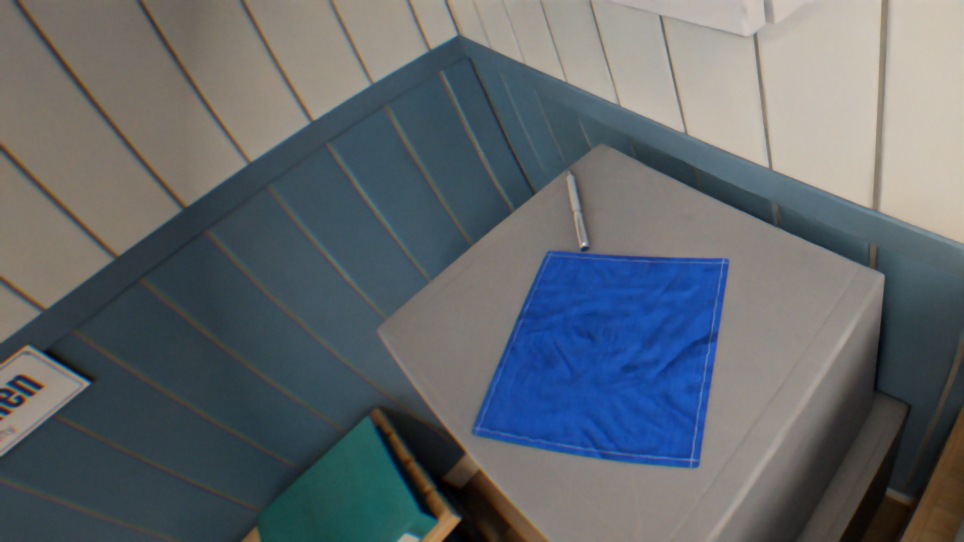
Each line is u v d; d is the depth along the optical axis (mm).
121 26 328
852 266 495
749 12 225
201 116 445
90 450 302
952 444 577
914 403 711
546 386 377
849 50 402
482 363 387
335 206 668
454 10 779
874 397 726
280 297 589
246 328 534
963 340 554
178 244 428
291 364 610
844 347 435
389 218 770
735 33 232
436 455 930
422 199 830
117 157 346
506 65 752
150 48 366
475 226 959
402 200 790
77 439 288
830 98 441
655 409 371
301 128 591
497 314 430
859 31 387
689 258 497
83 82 298
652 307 450
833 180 501
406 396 847
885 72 398
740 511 326
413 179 804
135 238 374
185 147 429
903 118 414
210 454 466
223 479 482
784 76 454
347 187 684
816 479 530
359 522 557
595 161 613
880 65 398
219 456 480
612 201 558
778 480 388
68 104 285
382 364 788
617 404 371
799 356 418
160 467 390
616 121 646
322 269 658
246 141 512
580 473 323
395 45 713
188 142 433
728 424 367
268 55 520
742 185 574
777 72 455
